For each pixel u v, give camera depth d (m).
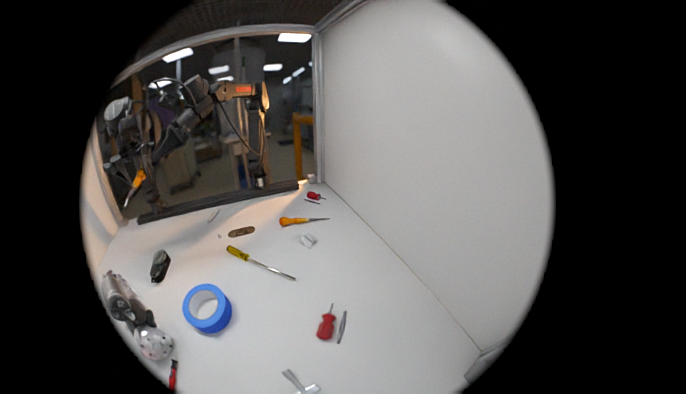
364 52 0.357
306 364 0.220
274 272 0.415
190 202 0.670
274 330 0.281
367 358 0.223
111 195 0.431
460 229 0.252
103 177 0.360
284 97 6.440
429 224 0.330
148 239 0.470
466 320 0.215
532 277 0.088
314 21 1.718
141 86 0.805
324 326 0.272
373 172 0.493
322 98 0.662
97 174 0.322
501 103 0.116
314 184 0.851
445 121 0.235
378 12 0.232
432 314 0.278
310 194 0.719
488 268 0.187
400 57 0.264
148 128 1.150
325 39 0.502
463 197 0.238
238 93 0.440
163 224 0.563
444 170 0.269
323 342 0.261
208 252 0.458
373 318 0.300
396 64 0.284
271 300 0.344
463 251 0.246
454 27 0.110
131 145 0.229
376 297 0.344
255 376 0.186
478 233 0.212
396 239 0.448
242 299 0.339
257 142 0.632
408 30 0.202
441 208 0.293
